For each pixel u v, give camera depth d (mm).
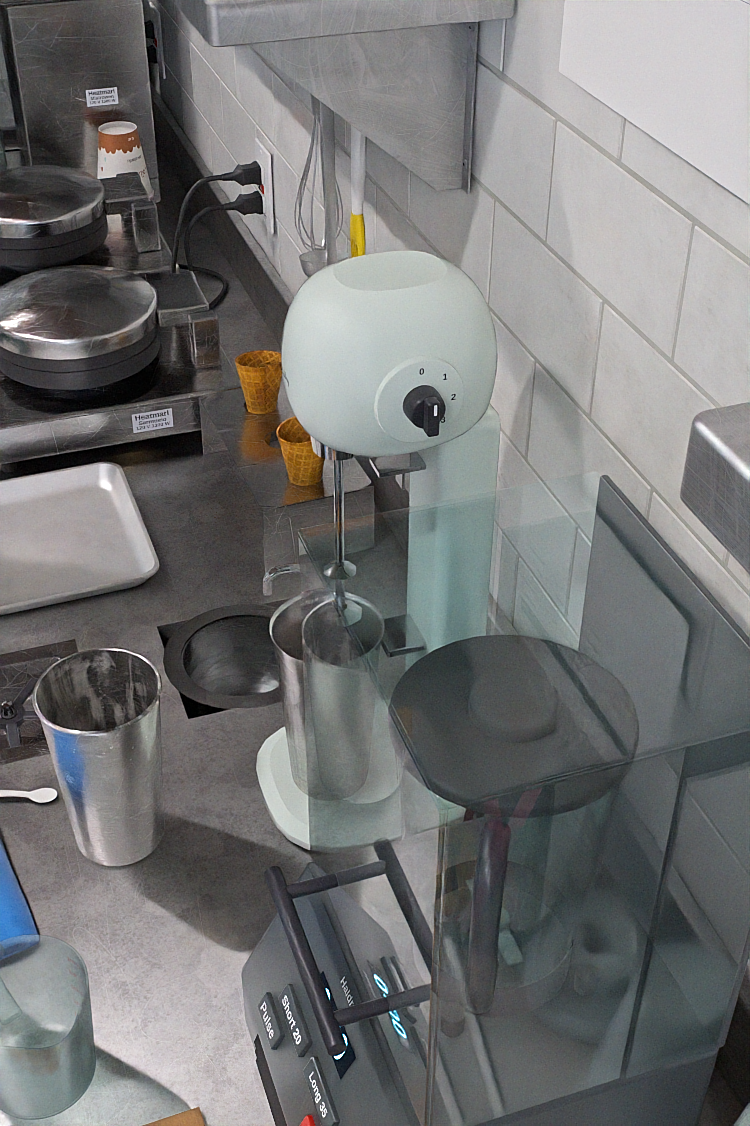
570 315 1055
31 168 1996
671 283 900
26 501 1620
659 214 897
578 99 973
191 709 1401
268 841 1202
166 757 1284
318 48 1088
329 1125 867
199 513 1603
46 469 1678
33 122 2168
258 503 1471
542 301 1099
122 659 1144
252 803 1238
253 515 1600
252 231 2032
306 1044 910
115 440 1678
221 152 2128
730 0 768
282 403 1639
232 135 2033
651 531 797
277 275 1910
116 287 1688
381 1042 850
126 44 2145
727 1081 1014
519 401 1186
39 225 1894
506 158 1111
